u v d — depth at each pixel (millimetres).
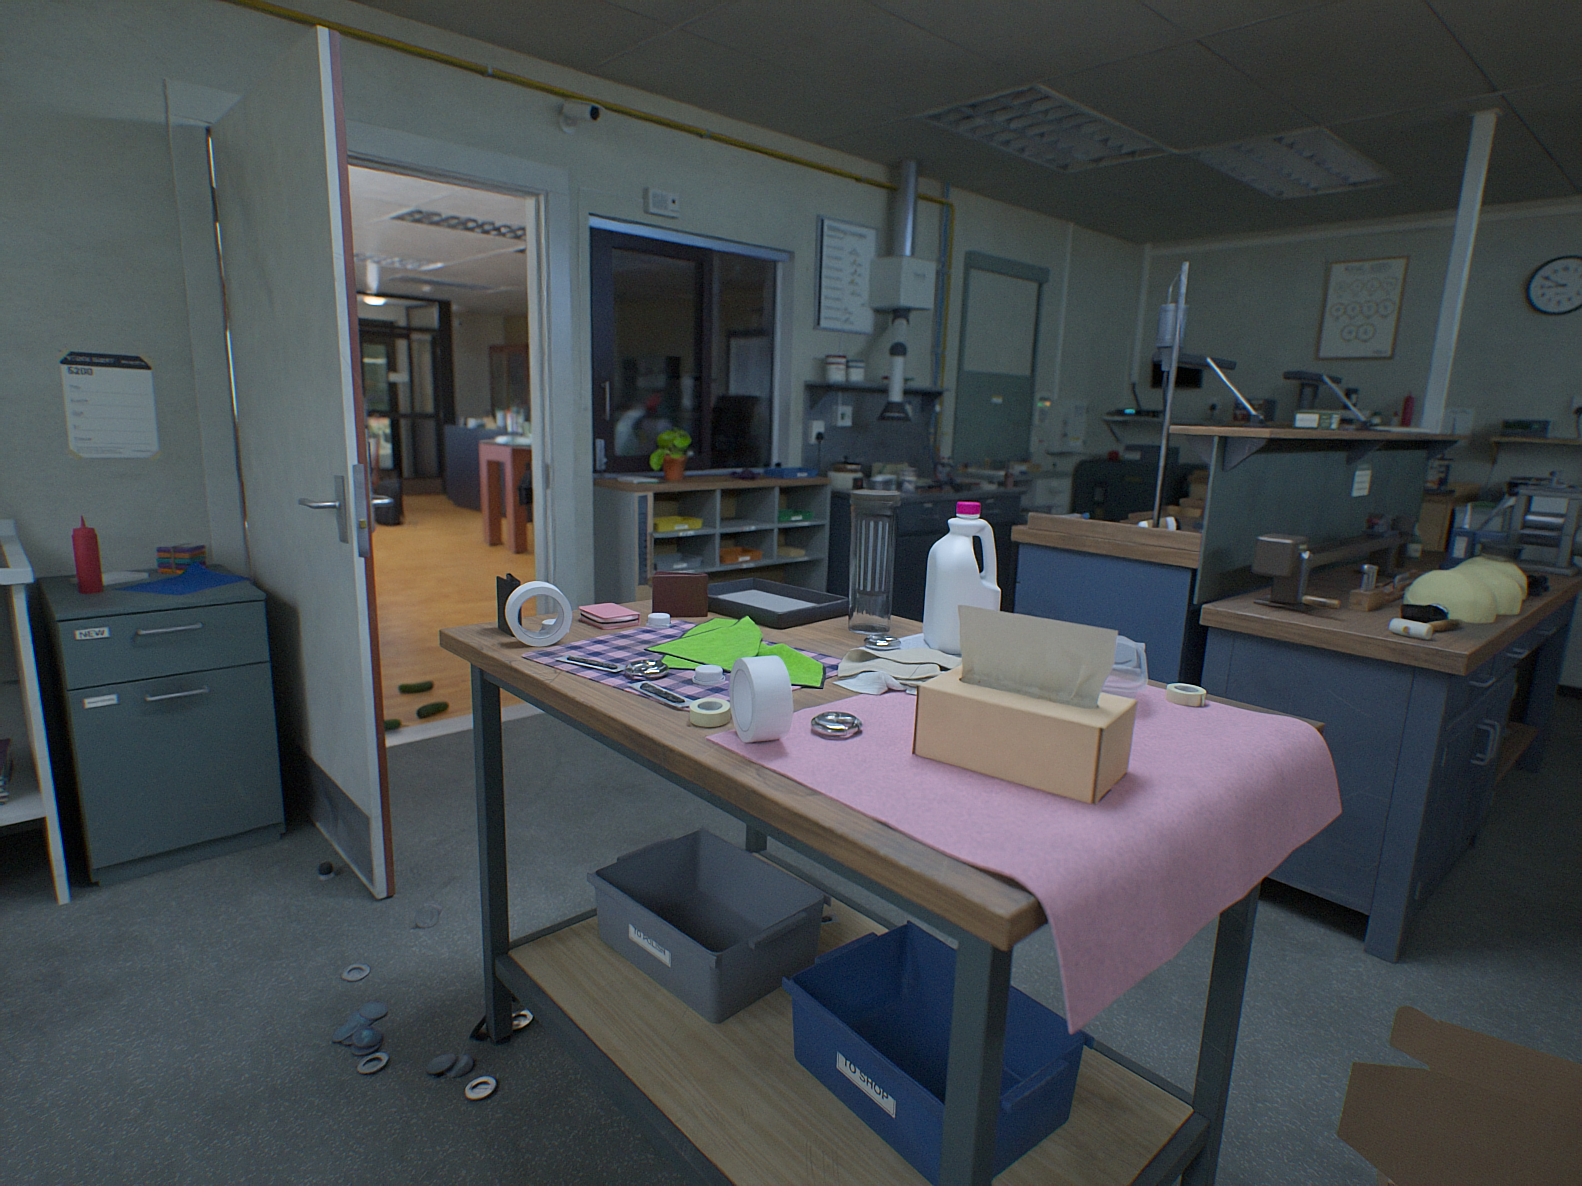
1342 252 5449
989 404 5457
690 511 3970
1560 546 3169
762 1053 1536
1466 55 2977
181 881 2380
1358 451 3039
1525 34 2803
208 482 2803
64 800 2696
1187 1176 1466
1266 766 1141
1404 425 5214
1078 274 5894
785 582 4556
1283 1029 1947
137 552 2724
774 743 1143
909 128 3943
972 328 5247
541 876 2467
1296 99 3431
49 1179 1476
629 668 1392
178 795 2405
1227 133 3861
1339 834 2254
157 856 2414
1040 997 2026
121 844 2337
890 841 899
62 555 2605
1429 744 2089
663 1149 1362
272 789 2562
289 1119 1614
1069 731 995
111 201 2541
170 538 2775
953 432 5285
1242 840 1044
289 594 2608
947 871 844
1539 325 4819
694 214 3841
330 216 1969
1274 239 5692
